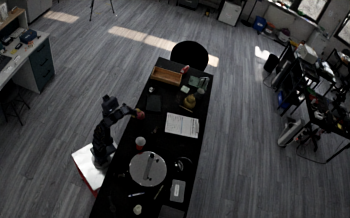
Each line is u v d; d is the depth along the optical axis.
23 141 2.207
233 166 2.690
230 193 2.447
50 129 2.413
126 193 1.502
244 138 3.008
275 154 2.950
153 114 1.996
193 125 2.015
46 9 3.805
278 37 5.287
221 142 2.881
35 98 2.614
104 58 3.369
